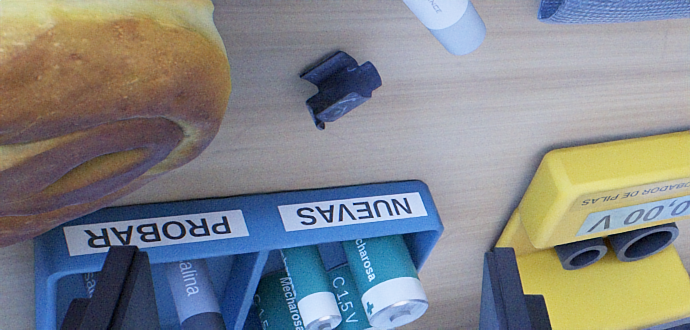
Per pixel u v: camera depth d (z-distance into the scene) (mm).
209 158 348
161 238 350
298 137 358
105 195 276
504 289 225
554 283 514
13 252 350
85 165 253
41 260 334
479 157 425
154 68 235
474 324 612
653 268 545
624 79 416
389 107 364
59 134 234
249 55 308
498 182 454
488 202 468
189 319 362
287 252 394
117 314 199
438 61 351
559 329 502
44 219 270
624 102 434
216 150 345
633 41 392
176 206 360
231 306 426
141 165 259
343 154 380
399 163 403
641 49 400
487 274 236
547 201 443
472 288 557
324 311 386
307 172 381
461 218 472
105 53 225
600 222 467
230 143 345
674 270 550
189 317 363
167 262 349
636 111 446
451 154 413
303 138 360
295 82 329
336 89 332
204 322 362
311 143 365
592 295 520
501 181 454
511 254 238
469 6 292
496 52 360
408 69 348
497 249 239
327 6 302
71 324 204
